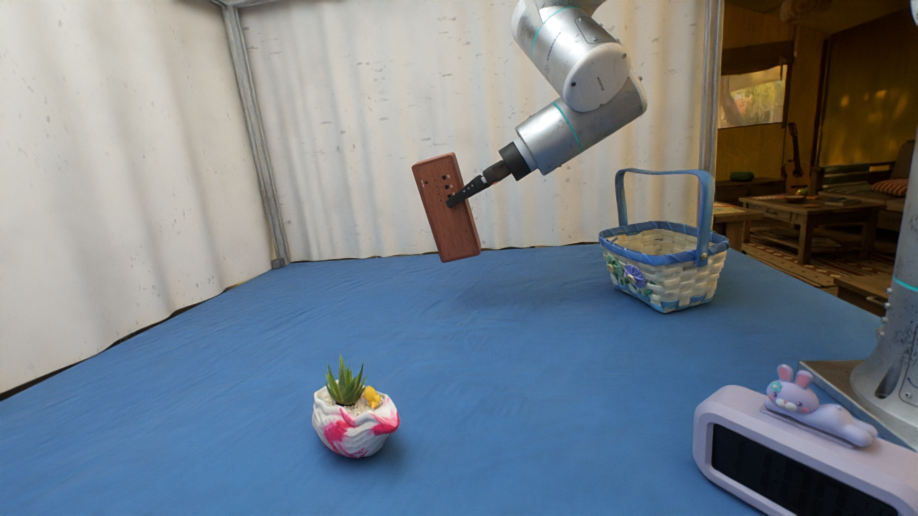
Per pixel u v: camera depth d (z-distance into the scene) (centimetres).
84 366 69.5
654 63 102.5
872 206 299.4
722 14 93.8
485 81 109.9
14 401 59.9
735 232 183.6
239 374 60.7
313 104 119.5
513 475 36.4
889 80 413.4
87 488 40.5
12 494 40.8
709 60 96.5
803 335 54.6
